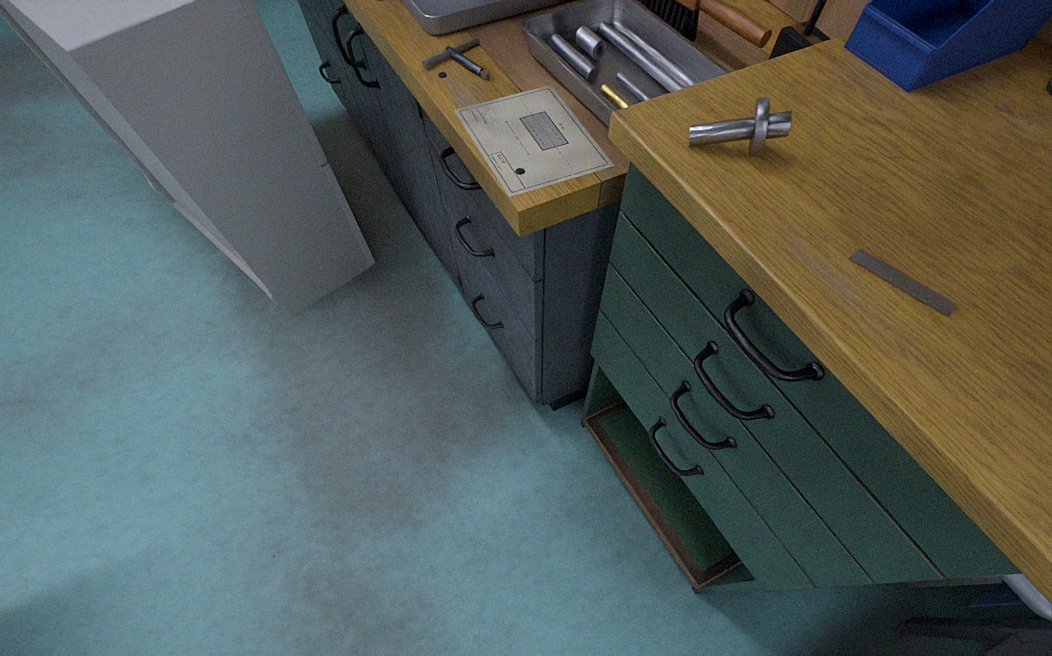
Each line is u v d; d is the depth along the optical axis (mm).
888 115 489
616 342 816
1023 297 395
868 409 380
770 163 458
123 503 1239
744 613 1151
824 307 388
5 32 2076
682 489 1181
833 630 1138
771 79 511
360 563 1186
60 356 1416
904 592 1176
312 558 1189
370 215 1665
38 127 1828
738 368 550
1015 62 530
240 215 1155
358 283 1543
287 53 2042
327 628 1125
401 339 1457
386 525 1225
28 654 1094
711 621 1143
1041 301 394
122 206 1666
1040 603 386
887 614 1154
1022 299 394
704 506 820
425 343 1453
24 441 1305
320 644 1110
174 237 1611
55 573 1166
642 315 690
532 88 691
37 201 1670
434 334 1466
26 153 1768
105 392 1370
